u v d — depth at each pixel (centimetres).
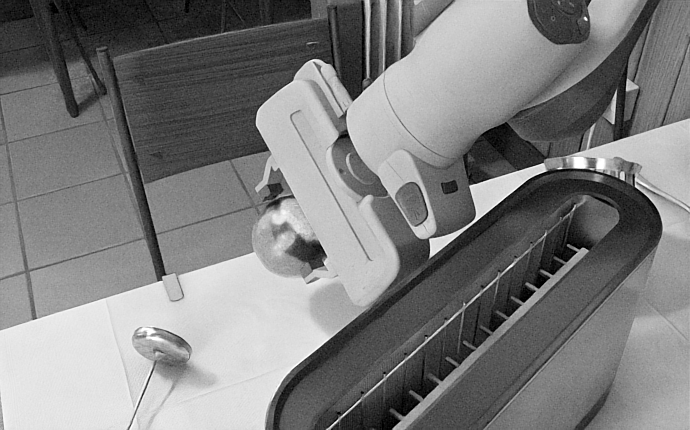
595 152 92.9
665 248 79.9
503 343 45.8
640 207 55.2
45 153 221.5
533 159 202.3
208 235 193.6
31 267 185.6
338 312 73.7
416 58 52.5
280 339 71.3
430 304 48.3
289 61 109.7
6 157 220.4
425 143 53.2
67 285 180.9
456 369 50.0
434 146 53.4
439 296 48.8
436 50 50.5
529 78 48.9
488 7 47.8
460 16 49.5
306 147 62.6
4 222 198.4
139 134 105.7
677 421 64.0
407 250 58.5
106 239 192.9
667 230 82.0
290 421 41.9
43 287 180.5
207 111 109.1
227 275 77.8
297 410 42.4
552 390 48.3
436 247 80.5
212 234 193.9
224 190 207.4
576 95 57.9
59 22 284.7
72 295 178.4
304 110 62.0
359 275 61.0
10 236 194.3
